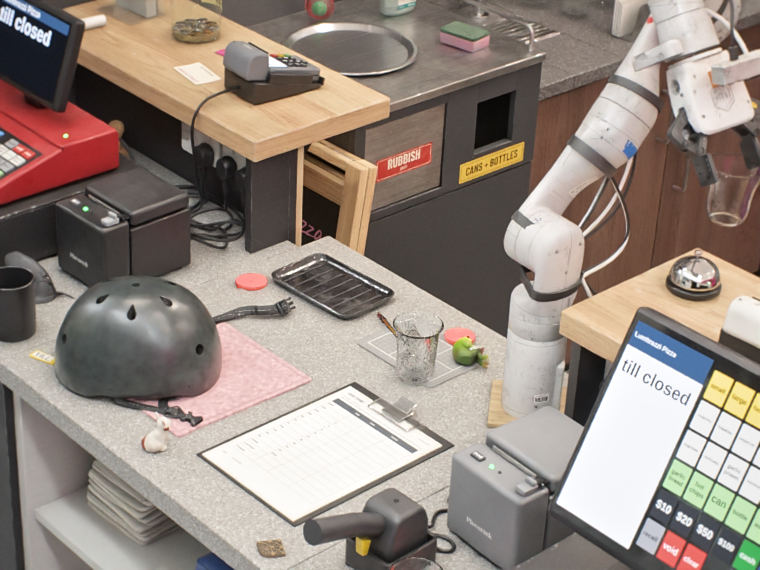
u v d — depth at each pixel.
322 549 2.473
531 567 2.283
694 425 2.116
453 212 3.903
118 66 3.335
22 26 3.201
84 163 3.157
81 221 3.009
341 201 3.592
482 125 4.090
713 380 2.109
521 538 2.398
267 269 3.157
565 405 2.688
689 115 2.342
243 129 3.115
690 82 2.335
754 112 2.406
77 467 3.048
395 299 3.086
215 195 3.393
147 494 2.613
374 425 2.737
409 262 3.867
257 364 2.875
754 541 2.047
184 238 3.113
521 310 2.677
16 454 2.967
